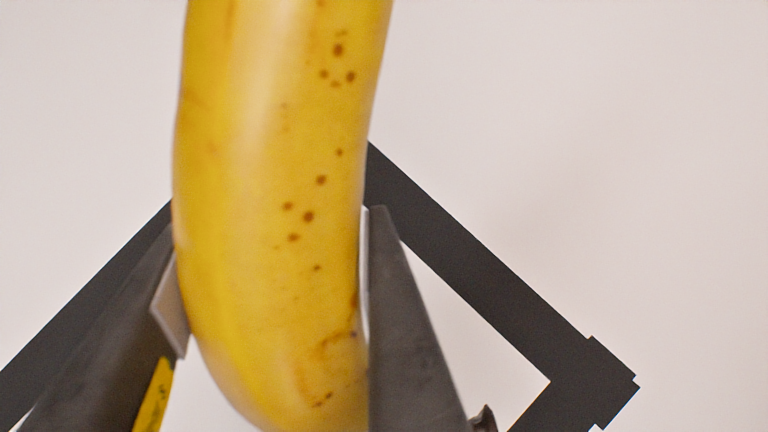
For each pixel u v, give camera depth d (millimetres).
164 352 105
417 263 322
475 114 339
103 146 353
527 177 328
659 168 323
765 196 315
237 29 85
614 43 342
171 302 108
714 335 301
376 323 93
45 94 365
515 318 311
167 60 363
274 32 85
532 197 325
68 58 369
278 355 104
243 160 91
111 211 343
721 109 328
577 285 312
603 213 320
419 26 354
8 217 348
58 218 345
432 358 86
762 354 297
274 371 106
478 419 145
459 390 305
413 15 356
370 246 109
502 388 303
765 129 323
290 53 86
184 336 112
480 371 306
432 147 336
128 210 342
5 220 347
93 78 364
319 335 107
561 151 330
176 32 367
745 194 316
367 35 91
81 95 362
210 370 114
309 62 88
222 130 89
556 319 309
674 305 306
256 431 308
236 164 91
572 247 317
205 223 96
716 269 308
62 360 325
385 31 94
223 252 96
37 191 350
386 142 339
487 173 330
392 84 347
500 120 337
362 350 117
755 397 292
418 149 337
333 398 113
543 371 303
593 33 344
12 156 357
